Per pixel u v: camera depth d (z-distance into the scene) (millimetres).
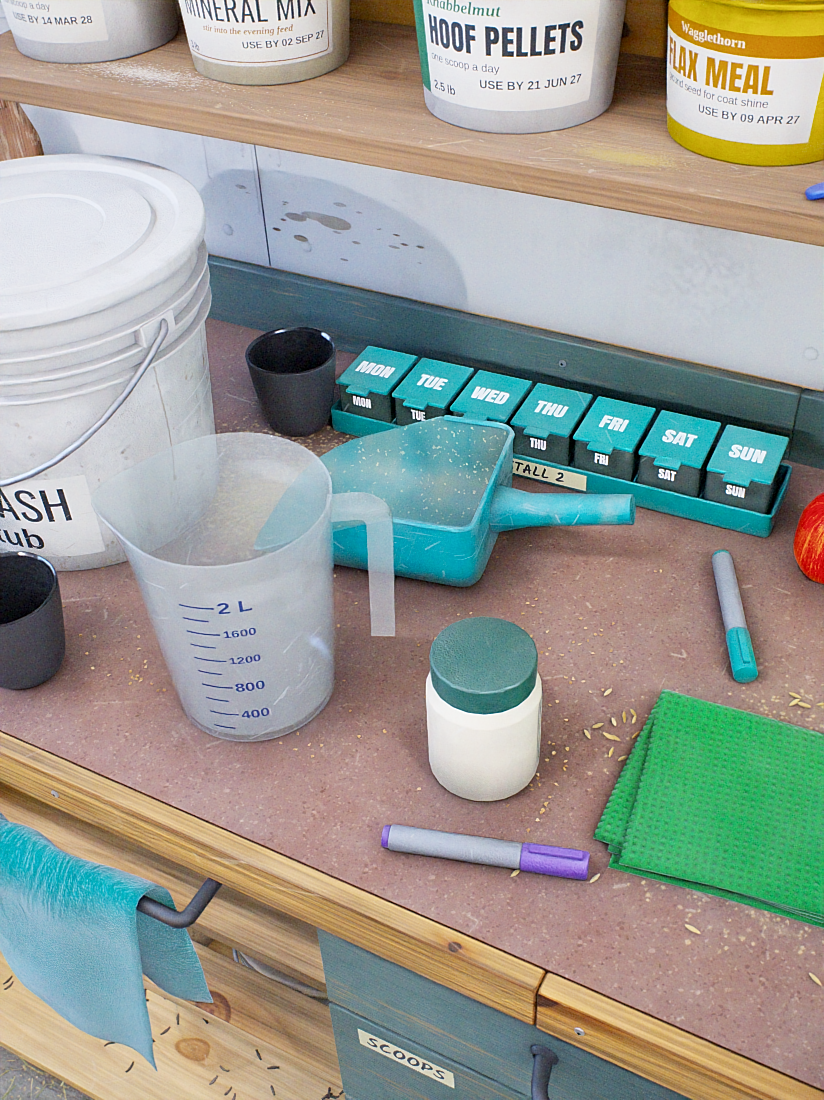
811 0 736
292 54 955
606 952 763
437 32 850
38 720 931
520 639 815
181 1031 1578
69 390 929
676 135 847
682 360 1149
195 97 957
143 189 1033
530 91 850
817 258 1023
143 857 1333
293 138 916
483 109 866
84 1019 1028
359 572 1046
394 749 895
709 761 860
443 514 1095
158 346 936
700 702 894
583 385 1198
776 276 1050
